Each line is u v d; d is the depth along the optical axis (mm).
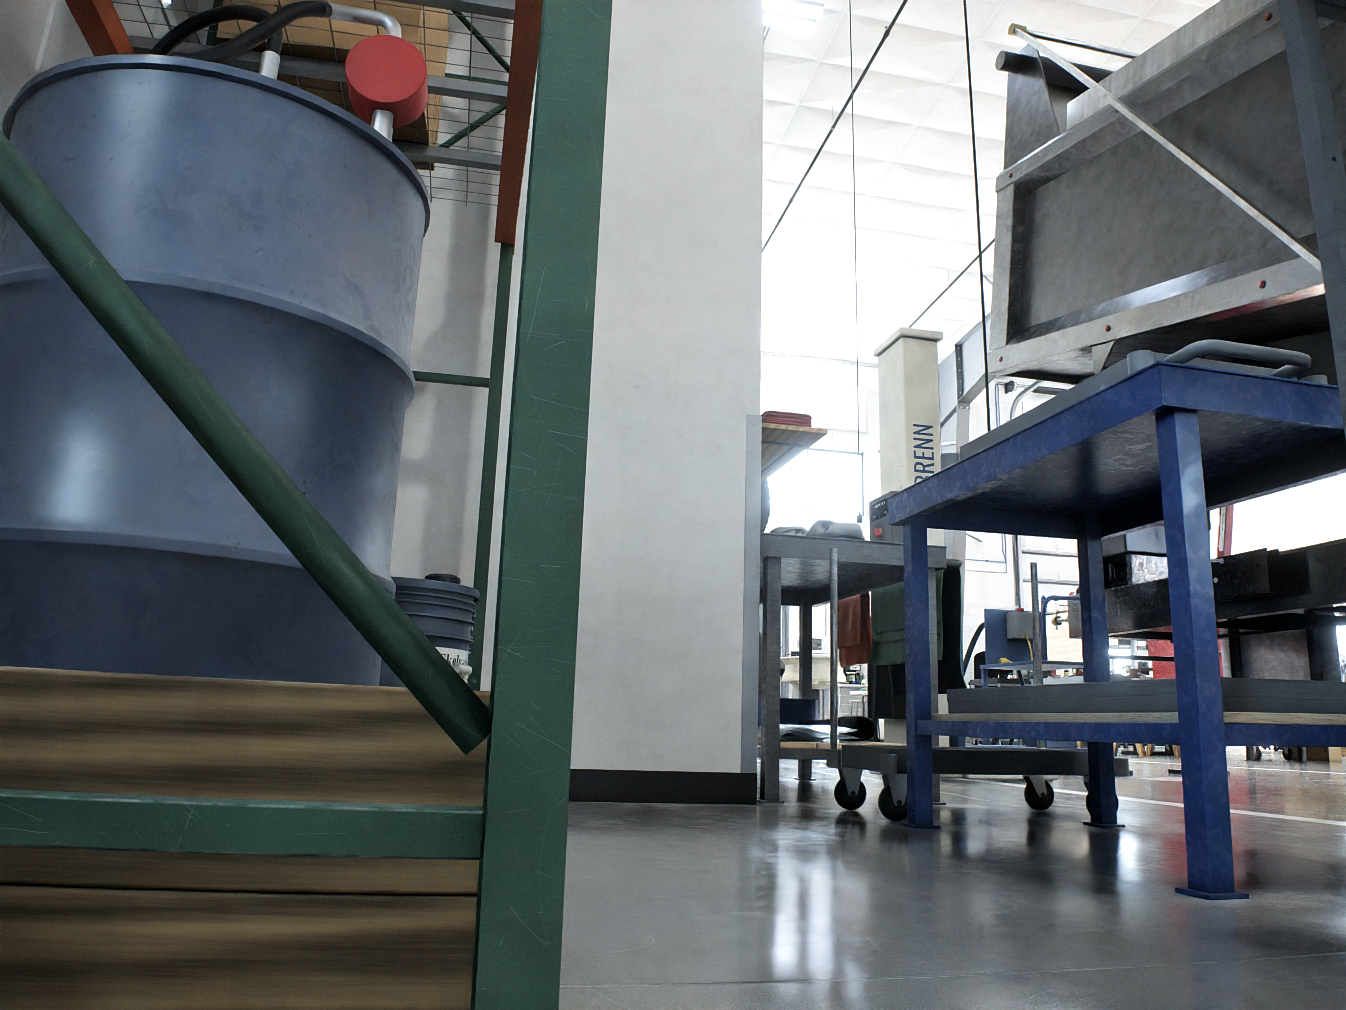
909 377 5372
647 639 3149
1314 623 5283
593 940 1139
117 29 2229
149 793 625
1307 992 949
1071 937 1215
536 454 537
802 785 4127
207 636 1027
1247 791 4289
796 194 12371
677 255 3466
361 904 638
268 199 1143
